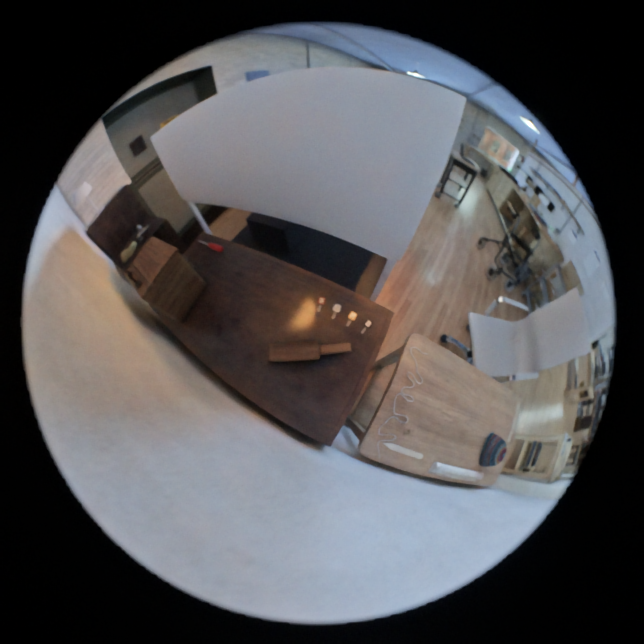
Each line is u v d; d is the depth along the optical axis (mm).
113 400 108
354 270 1348
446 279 1585
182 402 255
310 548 86
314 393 478
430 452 473
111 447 58
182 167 553
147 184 1034
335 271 1347
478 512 157
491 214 2191
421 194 339
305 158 395
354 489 271
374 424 528
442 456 460
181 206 1685
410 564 53
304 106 233
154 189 1167
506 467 803
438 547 74
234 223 1929
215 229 1920
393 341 1385
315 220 621
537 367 589
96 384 95
